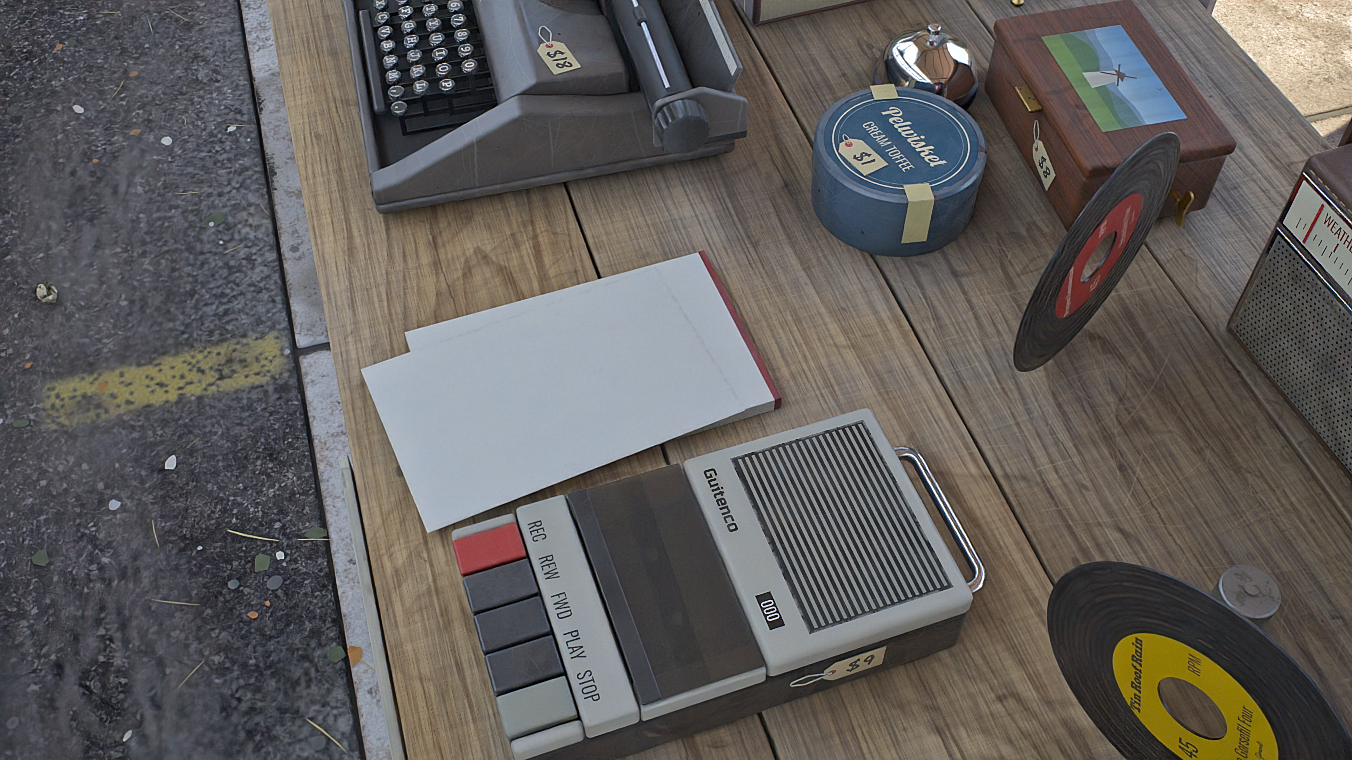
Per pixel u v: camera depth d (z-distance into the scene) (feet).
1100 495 2.706
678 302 2.992
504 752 2.371
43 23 7.761
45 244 6.629
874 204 3.003
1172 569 2.597
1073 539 2.641
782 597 2.335
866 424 2.570
